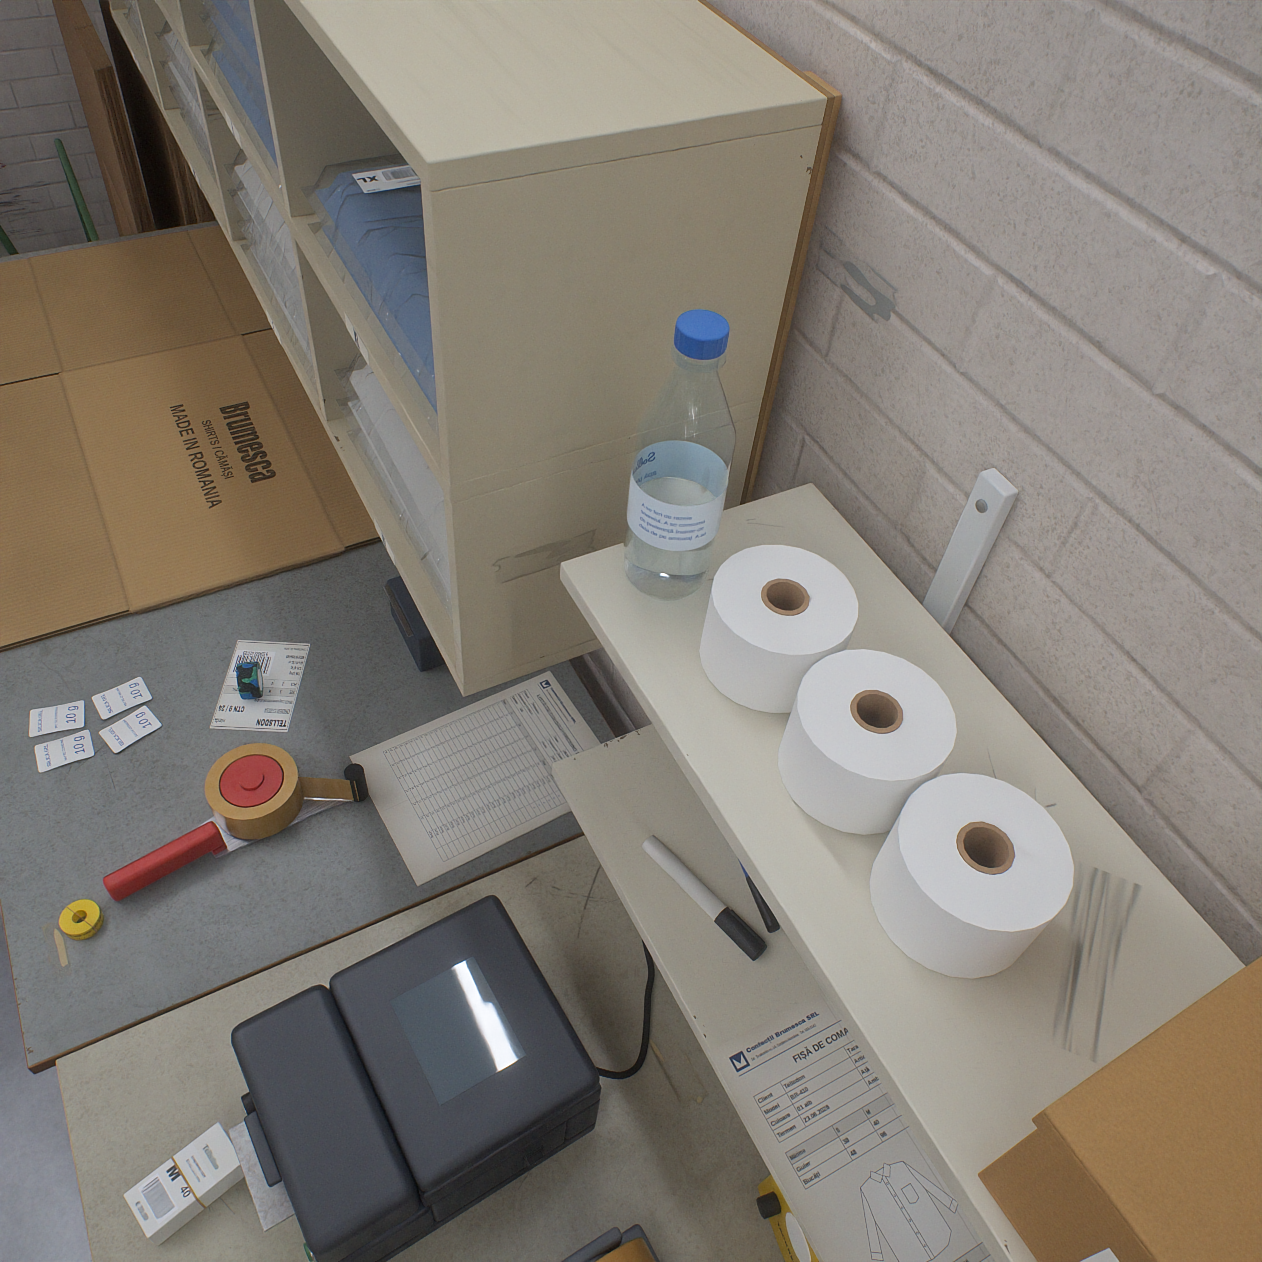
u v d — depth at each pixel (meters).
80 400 1.764
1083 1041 0.574
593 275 0.699
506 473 0.792
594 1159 0.994
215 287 2.005
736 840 0.642
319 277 0.956
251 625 1.500
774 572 0.698
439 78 0.659
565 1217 0.960
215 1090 1.006
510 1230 0.950
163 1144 0.972
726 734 0.687
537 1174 0.981
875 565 0.800
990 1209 0.516
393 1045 0.891
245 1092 1.007
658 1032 1.075
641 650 0.727
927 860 0.568
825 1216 0.751
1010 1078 0.558
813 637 0.664
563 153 0.625
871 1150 0.782
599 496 0.861
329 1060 0.880
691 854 0.930
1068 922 0.620
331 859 1.277
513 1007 0.920
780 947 0.881
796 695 0.688
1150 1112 0.450
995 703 0.722
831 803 0.630
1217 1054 0.469
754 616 0.671
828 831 0.646
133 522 1.594
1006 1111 0.547
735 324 0.795
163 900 1.227
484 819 1.328
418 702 1.437
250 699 1.418
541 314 0.702
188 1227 0.931
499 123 0.626
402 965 0.936
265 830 1.272
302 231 0.980
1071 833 0.660
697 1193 0.982
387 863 1.280
